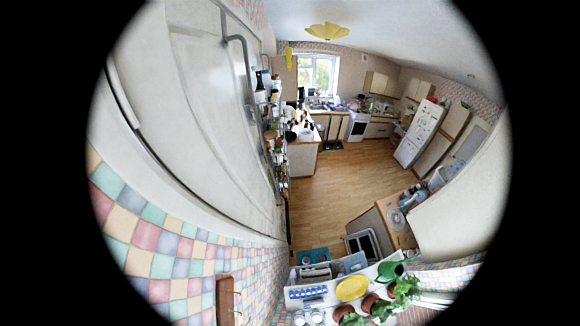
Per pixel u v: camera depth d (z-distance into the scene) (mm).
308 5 462
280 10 531
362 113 2327
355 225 1080
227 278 112
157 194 56
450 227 150
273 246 546
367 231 817
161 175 67
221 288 81
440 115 988
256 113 349
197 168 146
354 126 2496
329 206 1619
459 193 154
